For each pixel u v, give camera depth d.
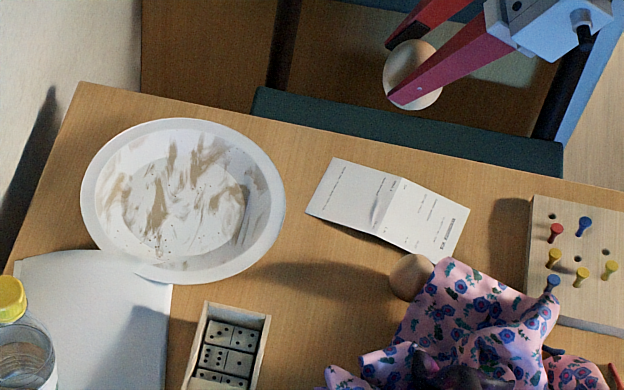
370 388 0.955
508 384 0.950
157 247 1.108
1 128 1.099
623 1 1.570
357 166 1.174
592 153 2.143
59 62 1.270
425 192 1.153
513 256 1.116
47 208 1.143
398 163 1.182
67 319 1.053
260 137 1.200
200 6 1.649
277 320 1.071
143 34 1.726
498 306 1.032
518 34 0.659
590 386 0.969
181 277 1.075
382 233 1.119
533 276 1.084
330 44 1.643
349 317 1.074
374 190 1.152
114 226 1.115
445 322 1.048
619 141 2.161
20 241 1.119
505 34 0.686
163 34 1.715
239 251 1.096
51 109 1.280
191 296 1.085
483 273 1.104
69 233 1.125
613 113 2.202
